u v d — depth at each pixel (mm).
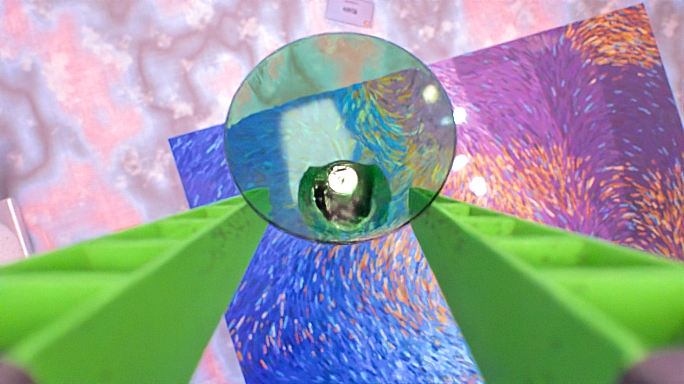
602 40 431
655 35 439
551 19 426
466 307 57
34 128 366
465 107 411
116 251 51
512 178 414
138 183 374
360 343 390
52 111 368
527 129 418
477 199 409
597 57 430
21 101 366
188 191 378
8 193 361
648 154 432
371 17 403
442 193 405
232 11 390
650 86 436
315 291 388
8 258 333
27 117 366
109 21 377
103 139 372
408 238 400
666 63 440
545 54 423
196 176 379
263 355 380
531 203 415
